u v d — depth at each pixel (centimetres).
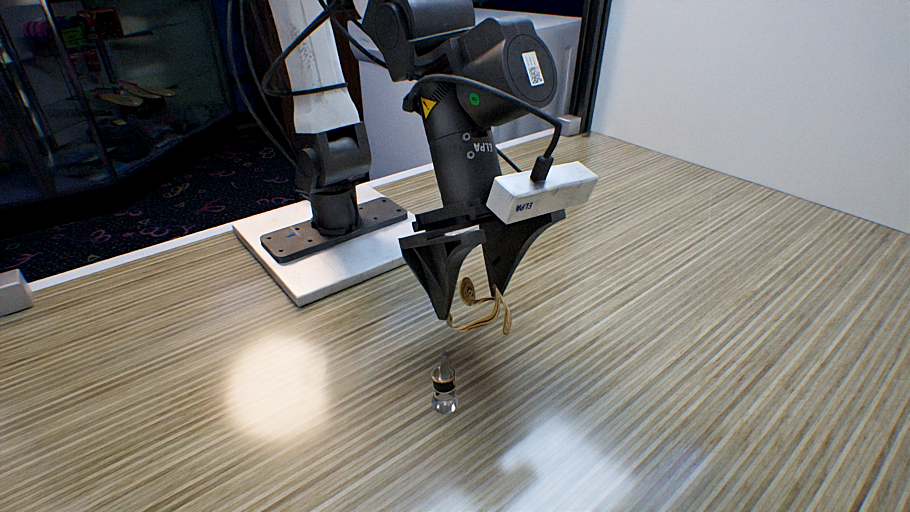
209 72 325.4
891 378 47.0
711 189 83.9
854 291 59.1
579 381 46.6
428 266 42.5
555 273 61.9
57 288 58.3
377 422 42.4
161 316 54.1
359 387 45.8
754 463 39.2
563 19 174.0
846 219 75.1
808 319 54.5
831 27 70.0
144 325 52.8
